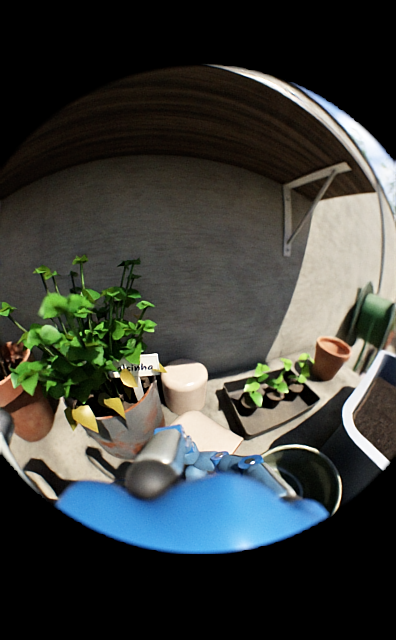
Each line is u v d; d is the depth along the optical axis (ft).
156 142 0.441
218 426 0.476
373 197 1.132
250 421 0.672
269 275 0.986
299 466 0.308
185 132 0.385
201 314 0.947
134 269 0.763
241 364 1.184
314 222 0.948
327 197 0.709
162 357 0.975
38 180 0.354
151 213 0.687
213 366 1.110
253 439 0.565
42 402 0.411
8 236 0.390
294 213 0.880
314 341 1.428
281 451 0.347
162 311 0.878
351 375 0.848
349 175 0.349
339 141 0.176
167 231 0.743
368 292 1.384
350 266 1.279
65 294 0.682
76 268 0.663
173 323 0.919
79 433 0.467
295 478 0.284
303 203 0.868
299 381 0.748
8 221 0.349
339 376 0.884
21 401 0.266
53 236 0.551
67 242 0.597
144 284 0.803
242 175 0.712
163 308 0.874
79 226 0.592
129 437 0.373
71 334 0.390
